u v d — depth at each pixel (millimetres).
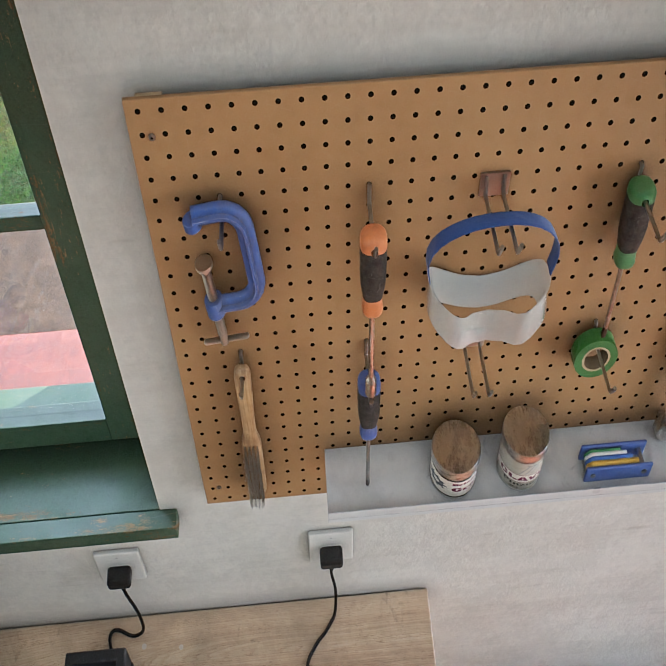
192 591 1618
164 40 842
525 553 1625
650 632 1929
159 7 818
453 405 1248
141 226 1000
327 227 994
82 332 1259
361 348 1145
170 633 1641
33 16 813
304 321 1099
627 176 979
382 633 1635
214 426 1235
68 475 1450
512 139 930
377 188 960
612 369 1221
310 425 1252
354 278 1054
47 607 1613
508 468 1232
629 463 1247
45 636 1641
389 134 912
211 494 1355
